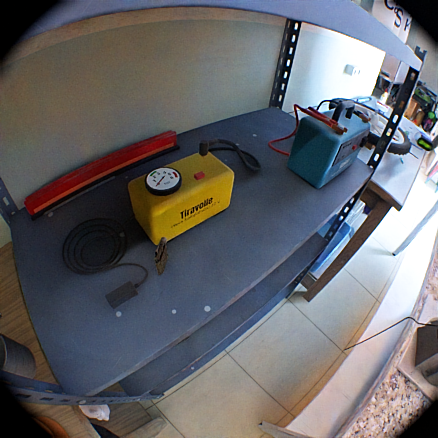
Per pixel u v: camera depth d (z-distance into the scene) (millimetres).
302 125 508
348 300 1404
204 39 499
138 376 590
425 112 4114
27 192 439
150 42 421
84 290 353
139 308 351
